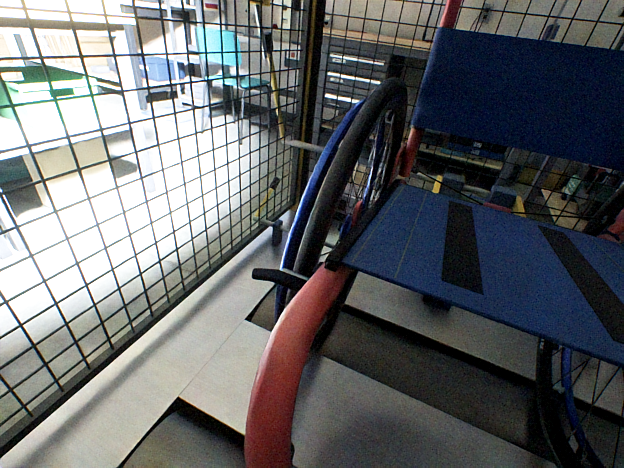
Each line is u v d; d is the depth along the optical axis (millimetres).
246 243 1011
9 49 3532
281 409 203
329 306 264
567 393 609
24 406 512
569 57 441
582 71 442
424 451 606
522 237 443
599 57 428
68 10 398
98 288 1188
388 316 884
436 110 541
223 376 684
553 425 620
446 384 723
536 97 477
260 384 208
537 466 607
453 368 758
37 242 1360
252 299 878
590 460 543
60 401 563
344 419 639
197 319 801
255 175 2178
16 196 1632
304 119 1095
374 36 2076
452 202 538
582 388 763
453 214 480
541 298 299
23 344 970
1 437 502
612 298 323
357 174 1350
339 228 660
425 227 412
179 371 682
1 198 397
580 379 783
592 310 295
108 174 1751
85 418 587
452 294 278
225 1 3024
